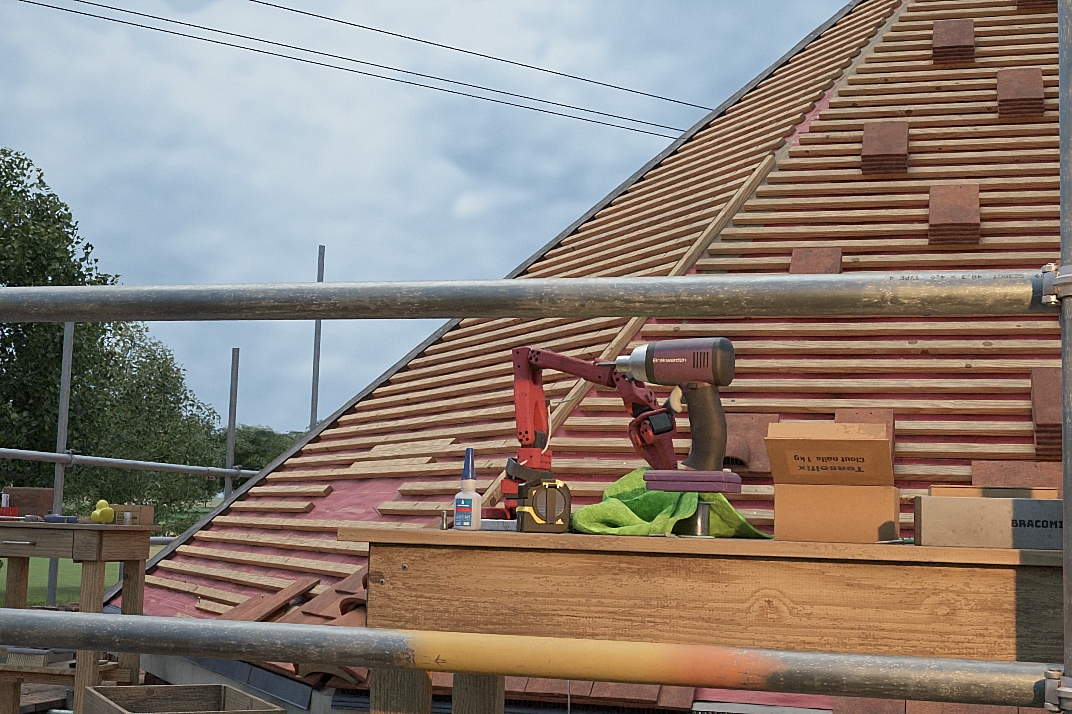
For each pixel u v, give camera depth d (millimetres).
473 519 1983
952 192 5172
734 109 7104
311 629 1810
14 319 1981
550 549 1834
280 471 6823
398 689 1889
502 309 1787
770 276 1708
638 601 1797
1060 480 3989
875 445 1780
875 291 1663
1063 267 1562
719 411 1879
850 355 4669
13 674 5387
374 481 5508
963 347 4552
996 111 5772
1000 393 4388
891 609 1716
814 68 6664
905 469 4145
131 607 5550
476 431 5062
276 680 4179
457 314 1808
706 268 5182
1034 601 1675
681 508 1962
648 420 2017
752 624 1757
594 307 1755
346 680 3790
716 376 1870
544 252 7019
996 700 1585
